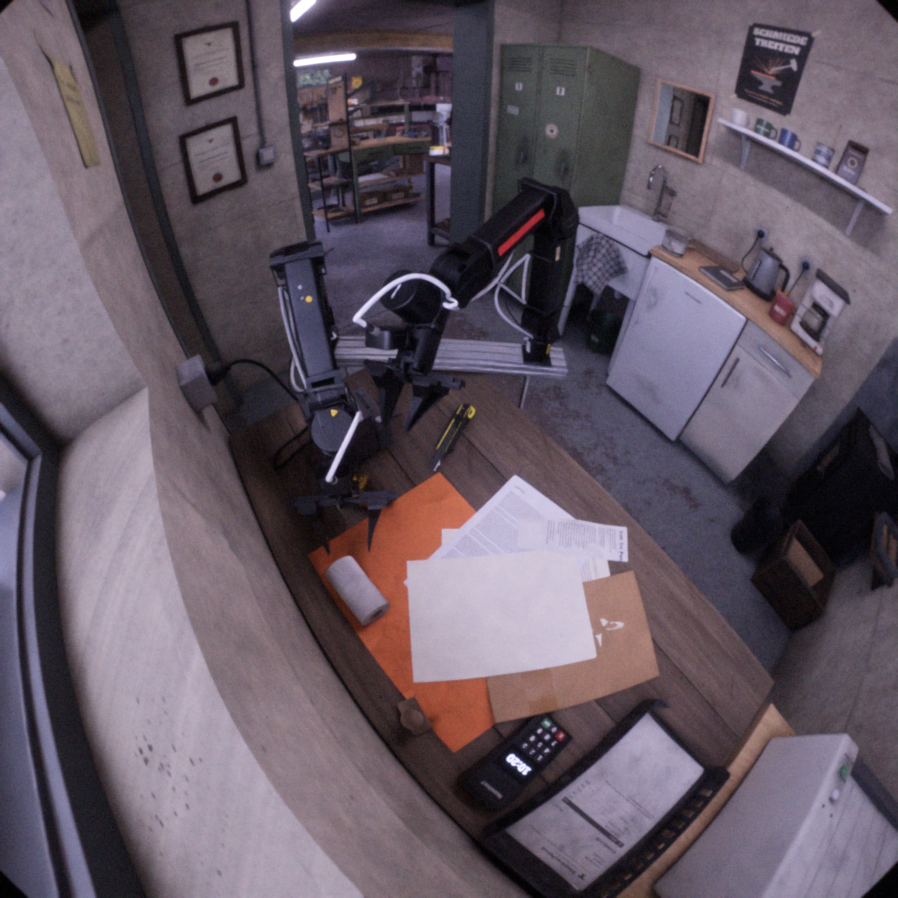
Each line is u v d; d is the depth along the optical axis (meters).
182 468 0.361
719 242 1.397
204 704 0.161
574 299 2.229
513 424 0.814
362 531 0.659
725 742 0.367
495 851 0.274
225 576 0.326
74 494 0.246
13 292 0.149
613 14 0.848
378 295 0.423
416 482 0.724
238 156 1.058
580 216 1.585
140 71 0.495
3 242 0.116
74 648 0.157
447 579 0.606
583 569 0.614
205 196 1.097
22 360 0.191
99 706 0.135
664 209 1.567
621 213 1.719
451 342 0.939
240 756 0.143
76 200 0.174
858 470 0.831
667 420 1.676
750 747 0.343
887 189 0.440
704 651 0.494
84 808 0.068
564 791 0.366
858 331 0.877
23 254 0.139
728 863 0.159
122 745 0.122
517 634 0.542
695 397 1.469
